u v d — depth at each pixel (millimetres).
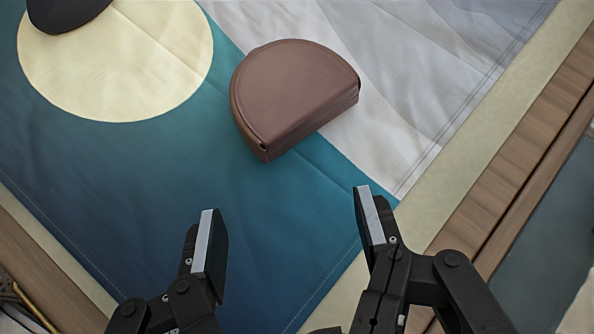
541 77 324
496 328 120
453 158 294
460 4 348
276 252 262
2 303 969
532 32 339
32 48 317
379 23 337
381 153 292
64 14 311
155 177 279
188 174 281
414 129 300
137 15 332
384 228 164
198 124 296
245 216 271
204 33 328
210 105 302
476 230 275
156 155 286
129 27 327
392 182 284
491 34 337
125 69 312
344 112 304
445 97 312
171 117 297
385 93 311
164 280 253
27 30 323
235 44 324
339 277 258
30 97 300
